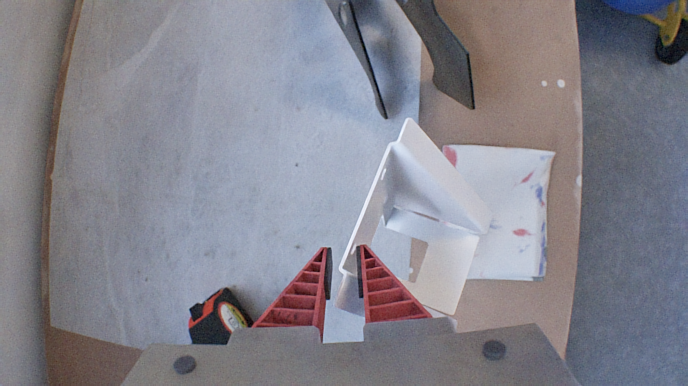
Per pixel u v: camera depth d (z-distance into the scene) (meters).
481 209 0.240
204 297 0.409
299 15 0.421
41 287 0.438
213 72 0.421
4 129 0.366
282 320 0.128
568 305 0.396
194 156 0.417
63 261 0.418
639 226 1.169
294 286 0.146
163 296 0.411
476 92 0.411
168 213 0.415
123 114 0.423
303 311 0.125
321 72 0.416
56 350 0.414
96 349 0.412
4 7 0.340
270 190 0.412
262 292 0.407
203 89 0.420
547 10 0.412
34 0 0.380
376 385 0.079
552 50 0.410
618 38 1.203
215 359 0.090
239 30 0.422
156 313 0.410
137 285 0.413
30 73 0.397
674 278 1.153
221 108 0.418
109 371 0.410
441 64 0.365
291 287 0.144
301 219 0.410
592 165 1.186
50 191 0.424
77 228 0.419
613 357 1.150
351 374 0.083
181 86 0.422
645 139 1.183
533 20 0.412
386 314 0.126
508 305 0.398
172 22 0.426
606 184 1.181
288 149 0.414
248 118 0.417
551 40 0.410
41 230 0.441
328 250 0.175
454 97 0.373
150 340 0.409
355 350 0.091
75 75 0.429
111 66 0.427
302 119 0.415
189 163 0.417
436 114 0.411
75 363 0.412
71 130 0.425
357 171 0.410
